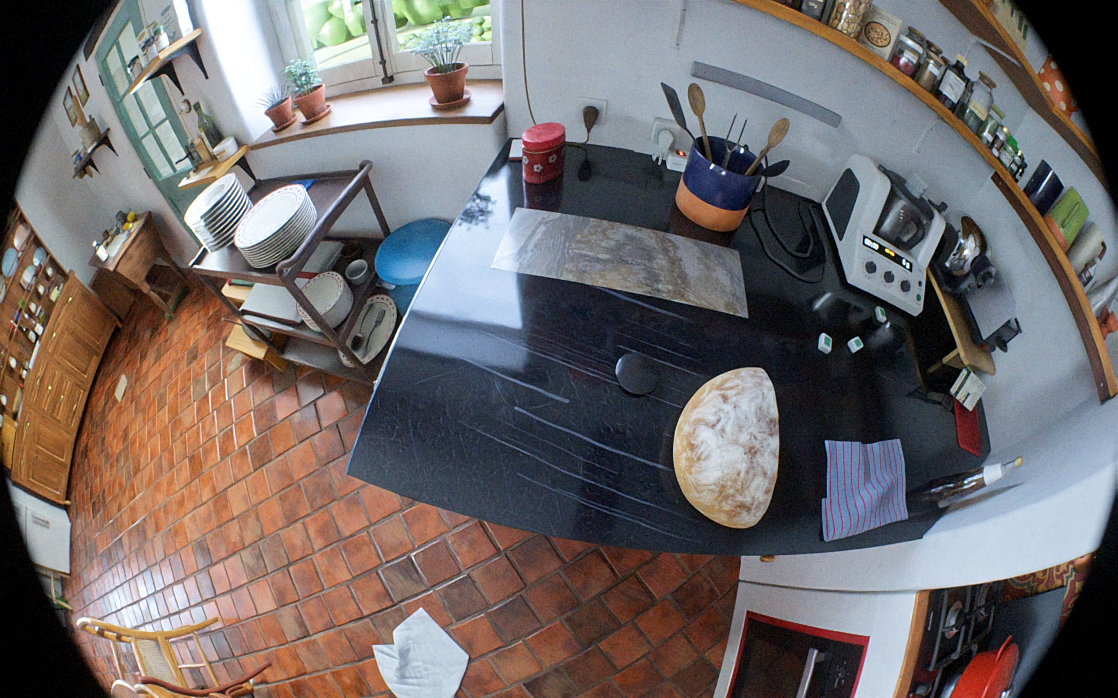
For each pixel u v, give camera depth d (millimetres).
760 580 952
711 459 401
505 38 627
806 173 791
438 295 611
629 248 680
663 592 1084
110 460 954
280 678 712
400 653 885
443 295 611
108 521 728
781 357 575
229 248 802
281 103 797
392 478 456
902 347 605
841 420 516
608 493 462
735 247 705
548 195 755
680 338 585
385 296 1486
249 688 576
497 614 1032
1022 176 278
